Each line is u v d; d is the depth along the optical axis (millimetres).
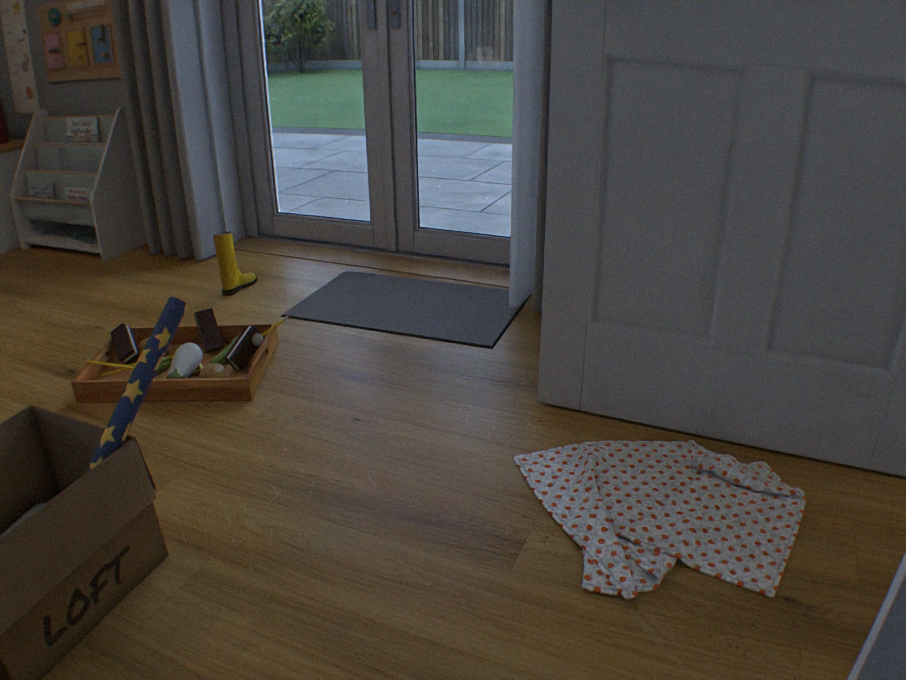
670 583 1200
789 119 1247
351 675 1037
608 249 1521
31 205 2956
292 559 1271
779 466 1498
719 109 1298
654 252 1476
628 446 1578
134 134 2649
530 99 2068
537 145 2170
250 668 1045
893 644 493
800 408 1471
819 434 1475
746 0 1190
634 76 1343
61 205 2862
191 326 2066
